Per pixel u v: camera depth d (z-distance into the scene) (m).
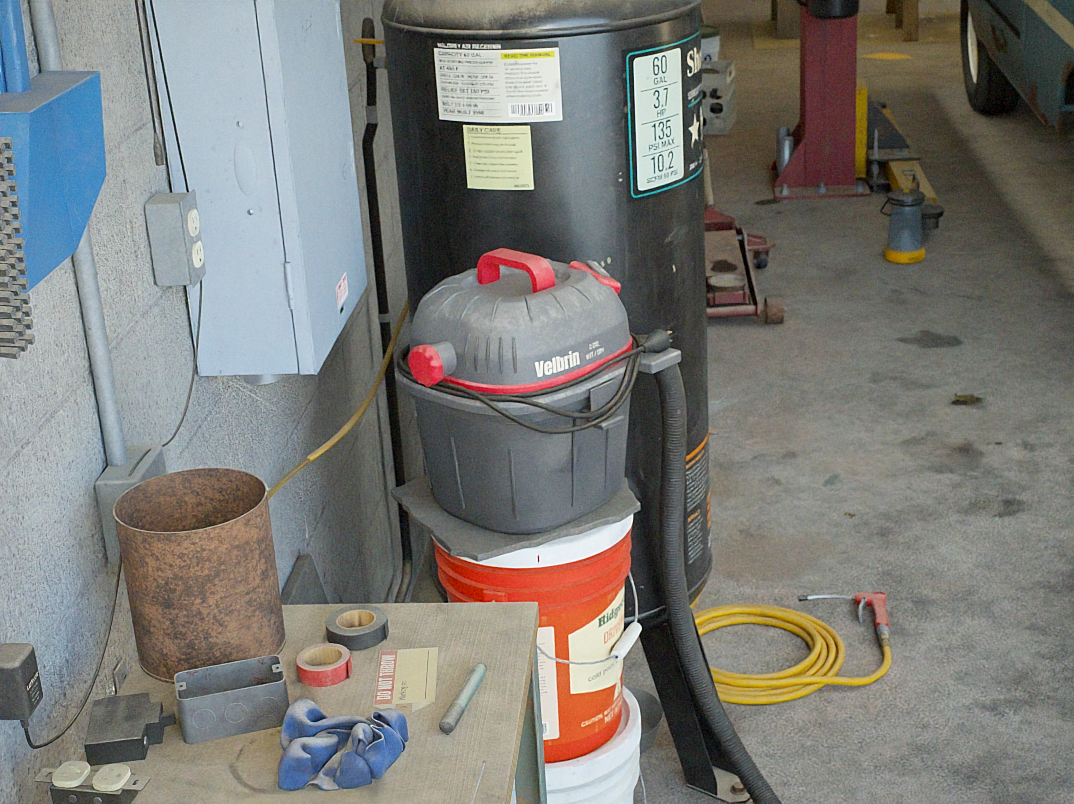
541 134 2.477
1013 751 3.019
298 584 2.572
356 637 1.698
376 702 1.608
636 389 2.664
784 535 3.872
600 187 2.519
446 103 2.507
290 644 1.723
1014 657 3.317
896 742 3.066
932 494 4.030
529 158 2.491
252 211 2.047
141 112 1.957
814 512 3.976
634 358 2.278
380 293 3.265
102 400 1.774
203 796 1.480
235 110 2.001
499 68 2.447
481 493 2.264
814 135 6.608
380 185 3.450
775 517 3.963
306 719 1.487
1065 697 3.173
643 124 2.518
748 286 5.360
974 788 2.922
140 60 1.957
